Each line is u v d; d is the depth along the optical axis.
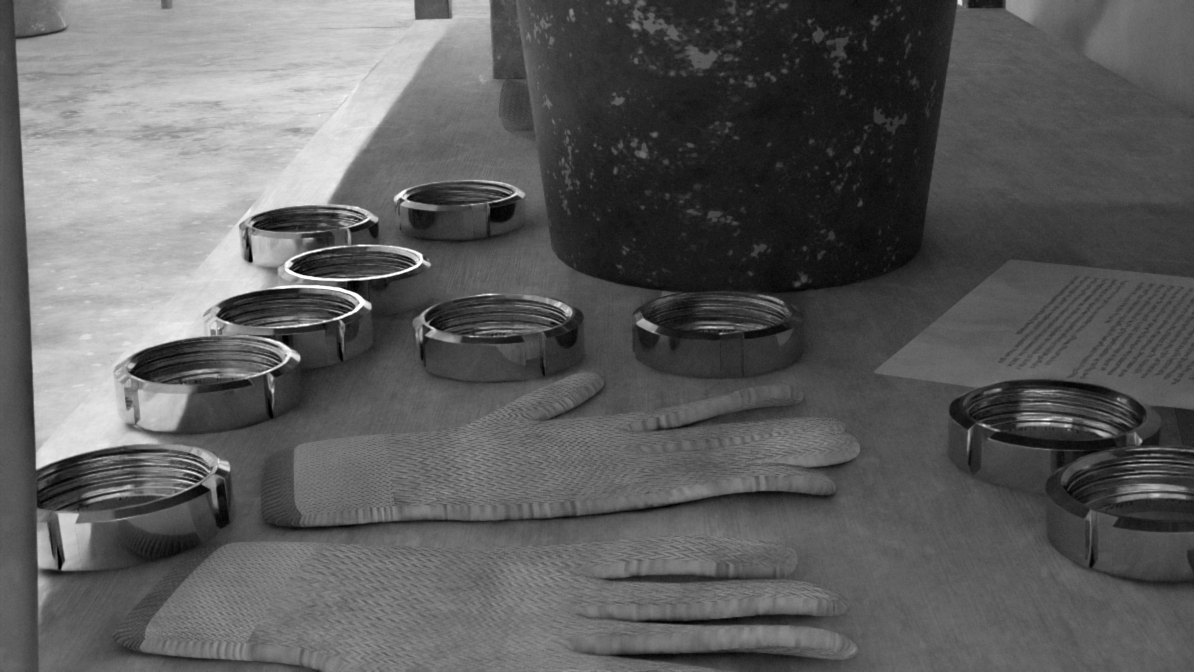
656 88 0.882
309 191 1.180
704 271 0.913
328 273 0.946
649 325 0.800
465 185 1.100
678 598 0.558
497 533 0.632
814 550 0.612
